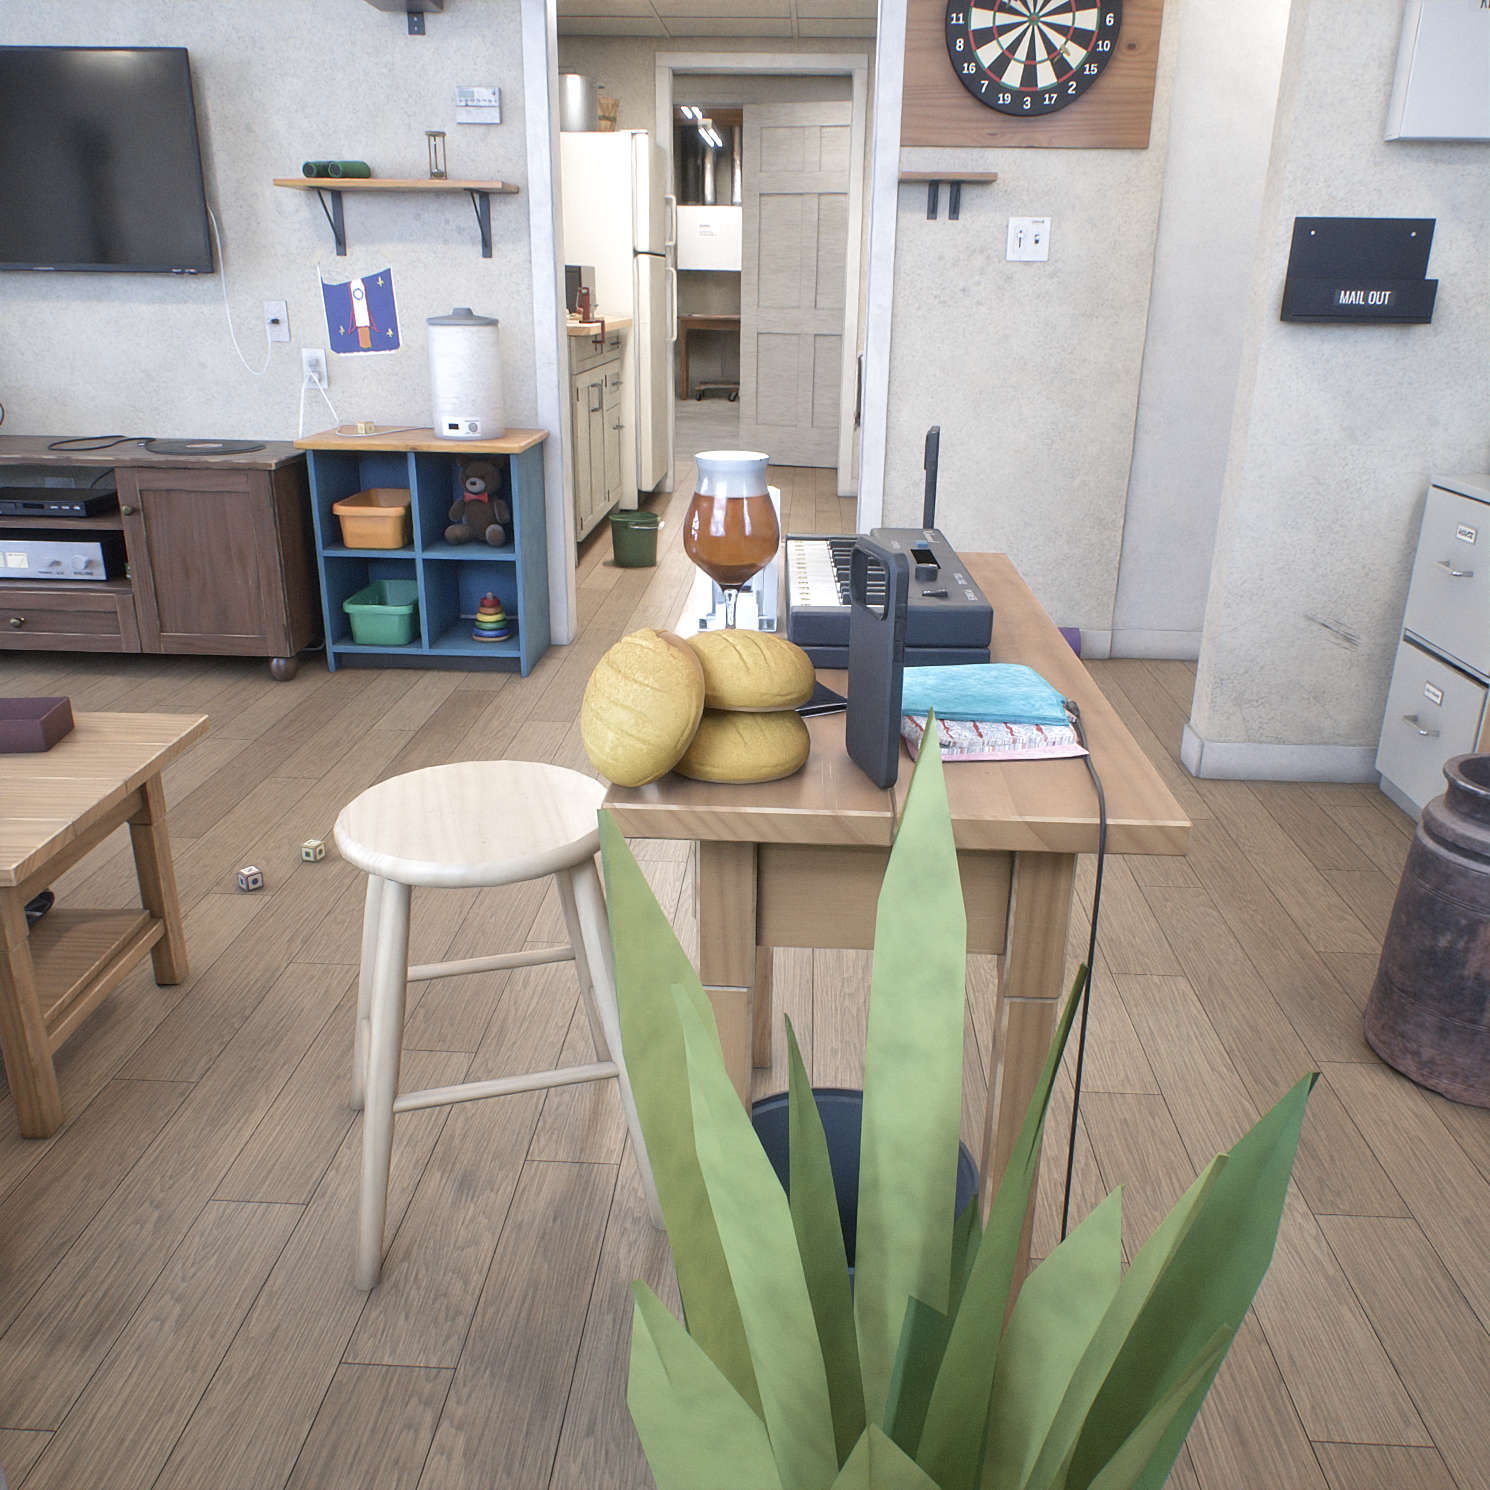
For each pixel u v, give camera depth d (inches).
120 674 143.54
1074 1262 28.46
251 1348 54.06
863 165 246.83
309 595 144.36
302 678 143.10
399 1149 66.47
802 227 291.44
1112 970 84.83
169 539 135.98
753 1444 21.29
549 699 137.28
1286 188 101.22
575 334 187.72
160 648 139.91
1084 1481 27.61
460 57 136.25
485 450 134.87
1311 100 99.02
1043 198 138.23
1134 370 143.84
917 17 132.50
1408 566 110.91
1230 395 145.01
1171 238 139.70
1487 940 68.63
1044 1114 20.35
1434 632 104.95
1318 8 96.89
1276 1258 59.93
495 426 138.66
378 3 129.92
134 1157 65.57
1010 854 37.32
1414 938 71.99
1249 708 115.96
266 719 129.85
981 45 131.78
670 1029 24.25
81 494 142.64
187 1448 49.43
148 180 138.07
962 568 51.45
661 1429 21.51
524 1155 66.16
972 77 132.83
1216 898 95.01
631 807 34.27
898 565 33.12
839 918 38.30
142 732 76.01
